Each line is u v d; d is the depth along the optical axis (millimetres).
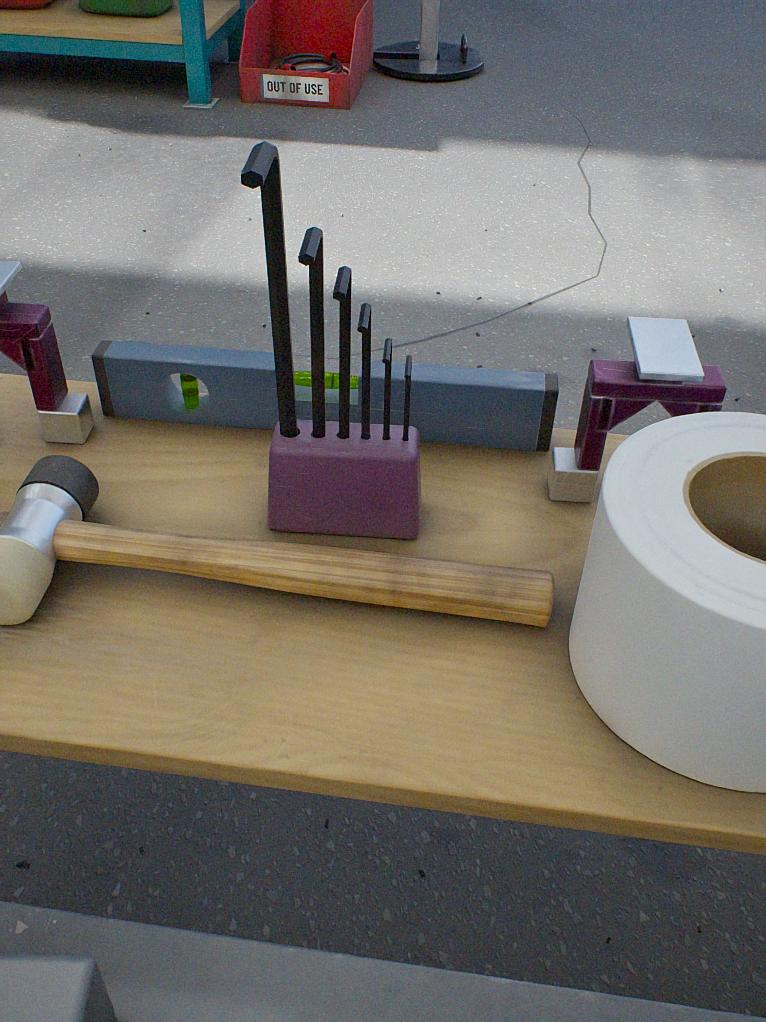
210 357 625
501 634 512
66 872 741
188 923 713
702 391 538
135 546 519
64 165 1813
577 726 467
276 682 484
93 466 613
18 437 635
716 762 431
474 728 465
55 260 1517
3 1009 206
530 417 618
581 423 572
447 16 2691
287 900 728
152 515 579
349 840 767
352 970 244
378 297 1447
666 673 417
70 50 2041
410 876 745
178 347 633
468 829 776
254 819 779
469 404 617
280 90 2074
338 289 450
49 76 2215
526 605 501
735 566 400
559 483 587
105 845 759
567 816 436
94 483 562
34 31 2024
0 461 615
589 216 1686
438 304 1435
